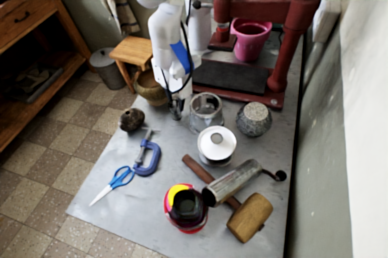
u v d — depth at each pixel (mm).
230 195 449
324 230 321
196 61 490
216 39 622
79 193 578
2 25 1308
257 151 595
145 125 687
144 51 1525
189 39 920
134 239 498
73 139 1691
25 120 1602
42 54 2140
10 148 1705
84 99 1940
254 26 792
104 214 539
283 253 498
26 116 1625
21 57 1965
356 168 273
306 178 460
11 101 1742
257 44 730
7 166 1610
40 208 1395
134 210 537
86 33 1853
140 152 611
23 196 1456
